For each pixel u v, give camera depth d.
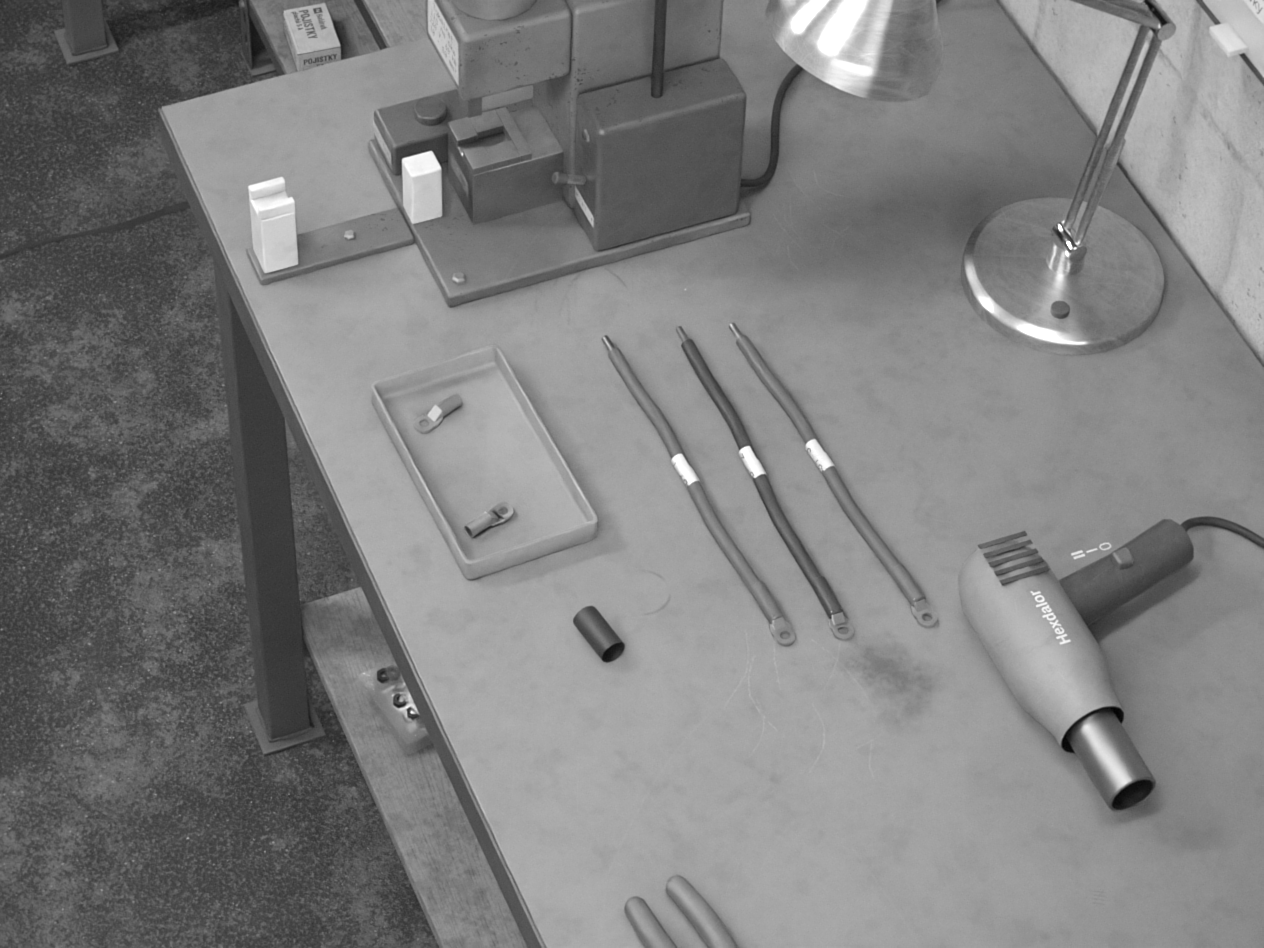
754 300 2.564
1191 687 2.317
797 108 2.717
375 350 2.515
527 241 2.580
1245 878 2.206
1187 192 2.597
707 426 2.472
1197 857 2.217
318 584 3.455
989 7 2.814
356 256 2.577
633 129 2.482
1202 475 2.455
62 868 3.198
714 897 2.185
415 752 3.103
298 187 2.635
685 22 2.494
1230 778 2.264
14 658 3.374
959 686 2.312
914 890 2.193
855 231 2.620
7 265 3.762
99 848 3.217
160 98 3.963
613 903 2.179
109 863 3.205
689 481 2.421
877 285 2.579
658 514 2.412
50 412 3.609
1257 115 2.445
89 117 3.936
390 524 2.397
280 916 3.171
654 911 2.176
